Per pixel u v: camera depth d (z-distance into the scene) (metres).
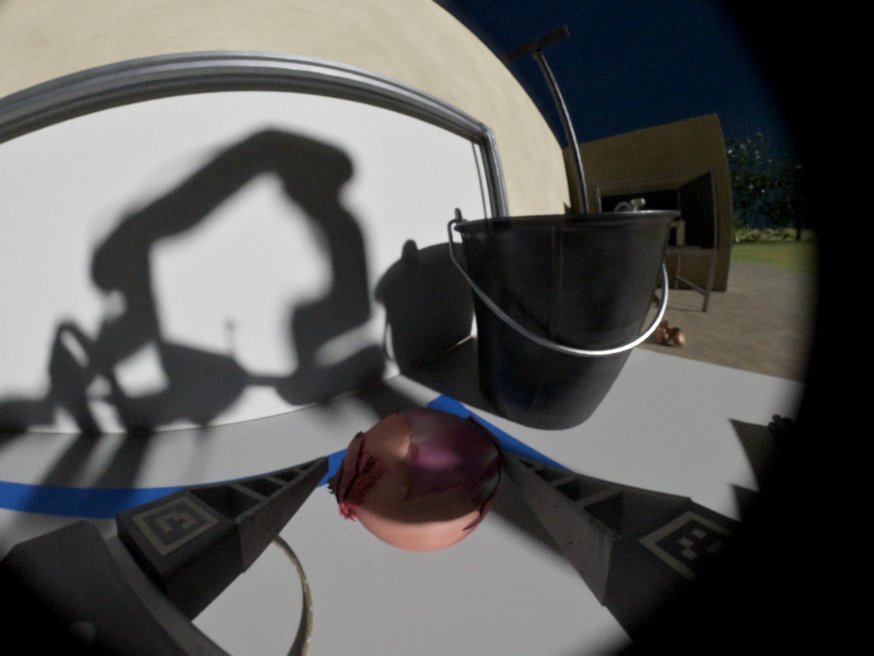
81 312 0.125
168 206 0.185
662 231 0.057
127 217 0.158
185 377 0.198
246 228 0.234
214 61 0.150
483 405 0.222
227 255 0.225
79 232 0.121
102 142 0.122
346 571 0.055
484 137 0.414
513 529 0.059
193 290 0.207
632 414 0.084
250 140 0.223
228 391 0.225
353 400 0.290
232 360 0.229
